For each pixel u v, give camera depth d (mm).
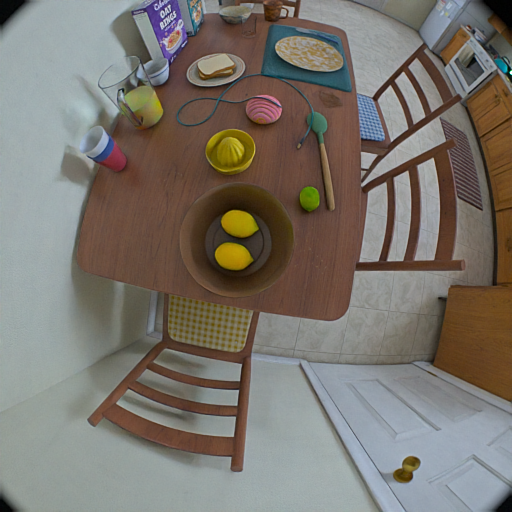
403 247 1274
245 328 784
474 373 720
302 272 512
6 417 171
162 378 734
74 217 507
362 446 450
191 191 522
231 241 509
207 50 559
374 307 1250
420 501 168
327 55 552
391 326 1242
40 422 247
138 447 349
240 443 373
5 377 227
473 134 1365
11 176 242
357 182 526
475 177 1315
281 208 451
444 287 1258
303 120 537
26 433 183
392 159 1313
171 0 319
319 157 530
